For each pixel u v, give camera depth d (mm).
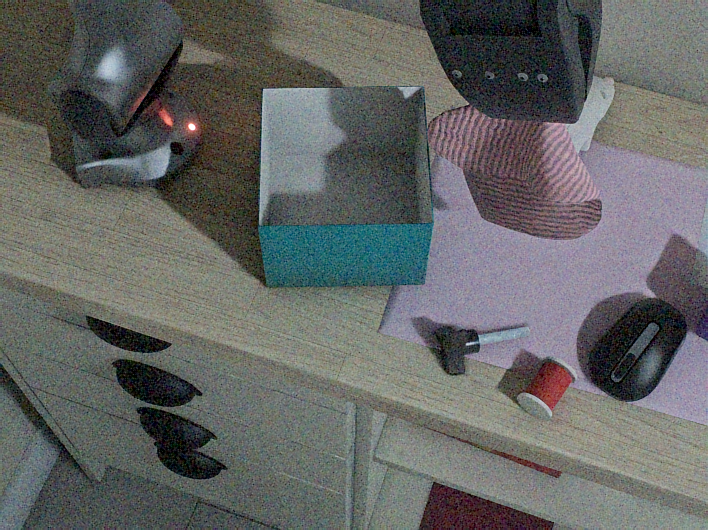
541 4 526
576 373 780
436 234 841
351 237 746
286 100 805
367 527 1447
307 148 864
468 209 853
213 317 801
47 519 1617
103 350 1040
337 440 1033
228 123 896
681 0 841
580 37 586
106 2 711
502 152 697
